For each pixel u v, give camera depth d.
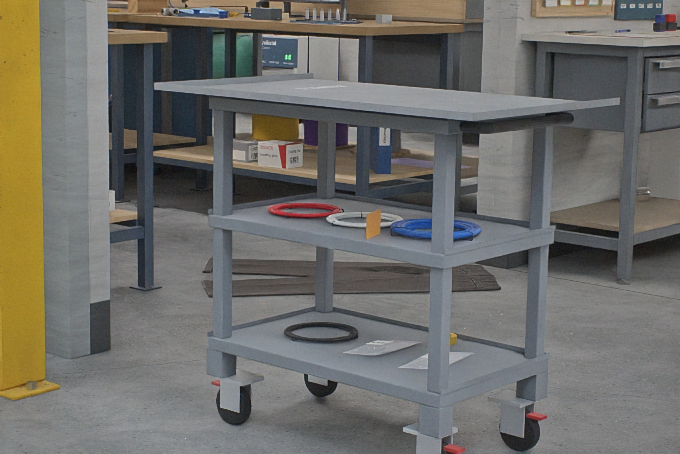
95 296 4.121
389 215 3.393
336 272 5.291
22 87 3.646
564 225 5.566
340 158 6.519
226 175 3.405
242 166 6.265
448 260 2.998
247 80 3.632
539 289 3.296
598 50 5.148
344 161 6.420
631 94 5.083
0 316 3.687
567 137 5.642
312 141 7.378
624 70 5.139
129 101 7.714
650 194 5.968
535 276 3.297
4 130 3.621
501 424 3.373
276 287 5.016
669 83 5.217
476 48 6.446
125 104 7.738
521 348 3.393
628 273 5.196
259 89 3.446
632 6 5.855
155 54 7.623
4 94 3.607
